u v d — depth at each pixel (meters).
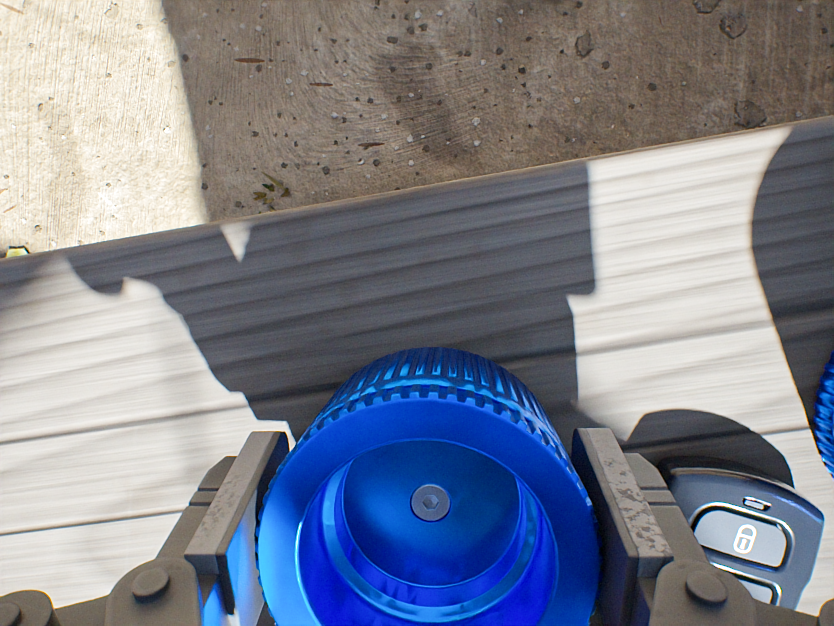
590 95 0.689
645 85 0.683
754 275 0.128
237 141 0.731
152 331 0.141
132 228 0.757
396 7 0.693
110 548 0.150
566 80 0.689
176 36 0.719
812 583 0.137
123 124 0.739
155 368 0.142
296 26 0.706
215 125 0.730
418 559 0.122
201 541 0.091
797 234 0.126
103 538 0.150
